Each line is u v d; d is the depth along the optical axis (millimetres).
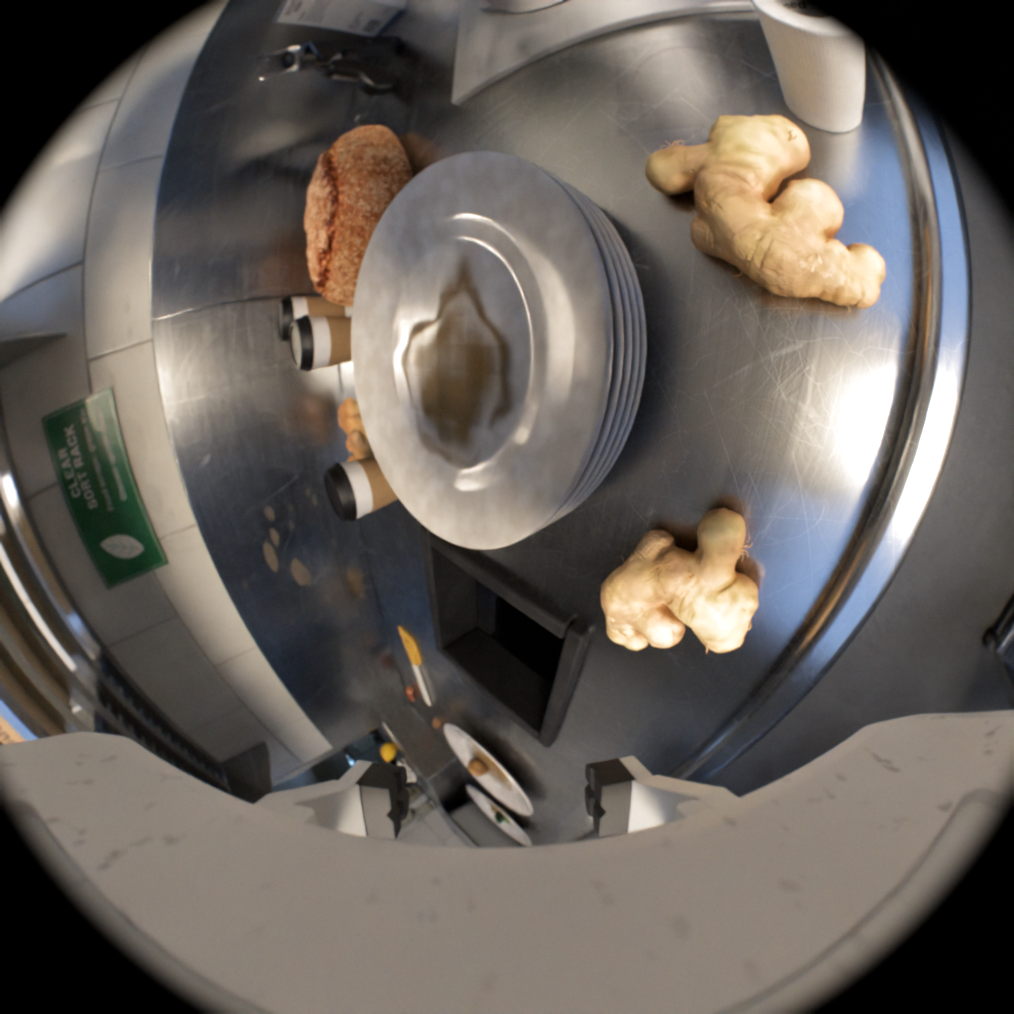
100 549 266
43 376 127
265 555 500
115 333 208
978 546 287
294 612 577
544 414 167
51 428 161
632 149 113
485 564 346
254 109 160
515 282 160
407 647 657
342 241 248
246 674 536
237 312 333
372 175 201
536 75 111
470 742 627
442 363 227
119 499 284
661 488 188
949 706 315
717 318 131
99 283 153
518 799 553
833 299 77
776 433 130
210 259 265
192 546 405
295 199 304
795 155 52
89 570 253
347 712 773
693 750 219
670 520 189
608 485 214
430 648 581
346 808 56
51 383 143
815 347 101
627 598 188
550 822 529
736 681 179
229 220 253
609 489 215
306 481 521
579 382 140
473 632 542
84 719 161
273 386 421
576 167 140
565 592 276
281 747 647
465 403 222
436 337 221
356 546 645
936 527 411
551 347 151
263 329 373
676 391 162
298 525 535
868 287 61
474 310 189
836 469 111
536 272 140
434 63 143
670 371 160
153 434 310
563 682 300
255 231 291
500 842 838
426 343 233
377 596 730
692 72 59
